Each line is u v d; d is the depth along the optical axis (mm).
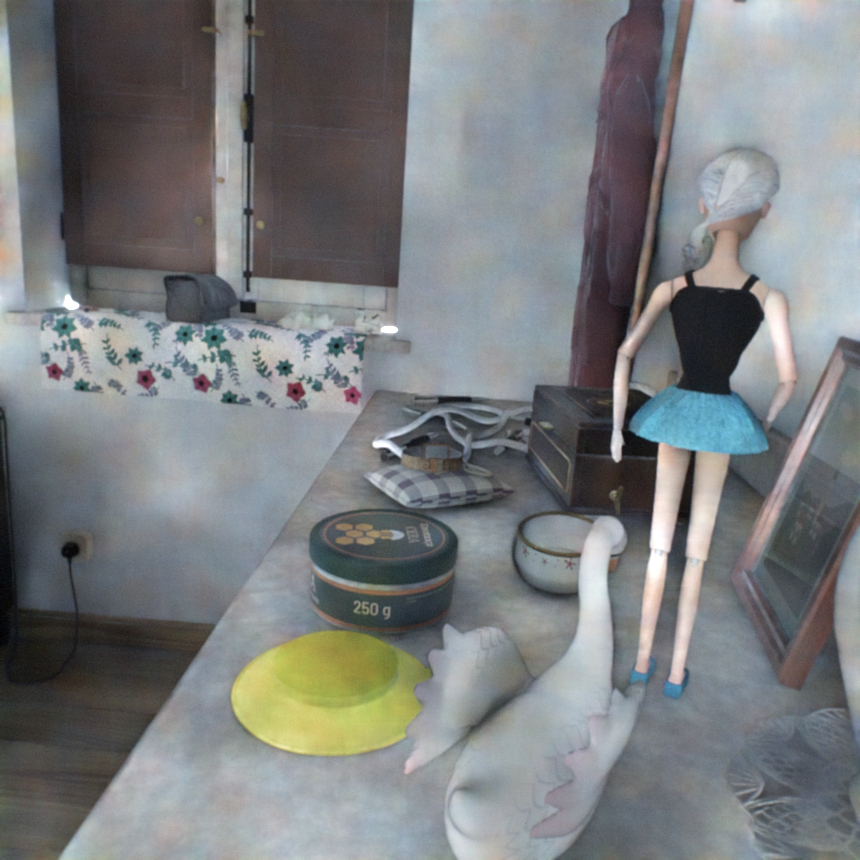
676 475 400
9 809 1500
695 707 415
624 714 271
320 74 1907
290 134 1949
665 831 323
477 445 905
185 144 1967
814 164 835
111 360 1859
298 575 543
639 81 1480
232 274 2057
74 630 2099
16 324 1908
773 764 370
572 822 260
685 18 1164
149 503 2008
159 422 1952
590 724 253
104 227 2026
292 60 1902
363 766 350
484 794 264
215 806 319
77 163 1987
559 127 1733
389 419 1042
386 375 1893
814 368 797
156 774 336
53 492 2014
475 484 707
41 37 1875
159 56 1915
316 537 488
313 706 372
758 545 557
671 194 1436
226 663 426
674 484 402
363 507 690
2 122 1790
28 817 1483
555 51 1695
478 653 318
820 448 514
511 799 271
